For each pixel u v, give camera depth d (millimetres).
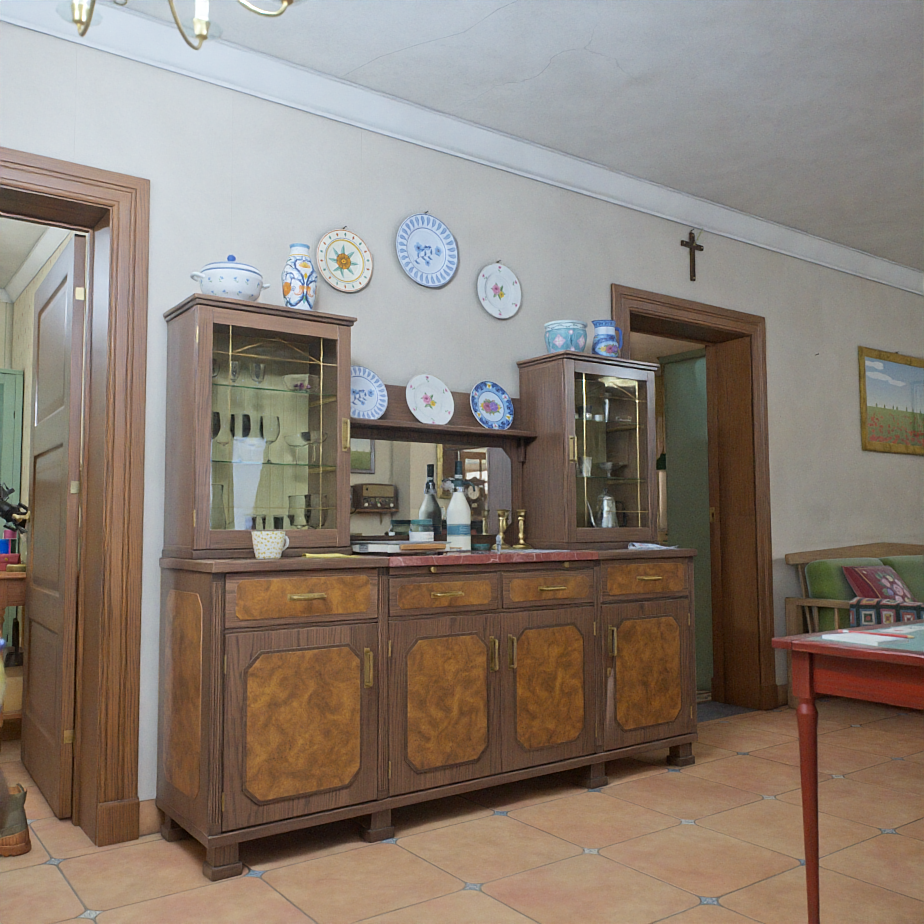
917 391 5951
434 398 3572
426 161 3679
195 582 2636
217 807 2492
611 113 3629
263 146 3249
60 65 2847
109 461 2848
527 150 3912
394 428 3413
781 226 4977
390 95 3466
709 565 5360
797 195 4538
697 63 3241
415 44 3105
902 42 3108
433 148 3694
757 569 4815
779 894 2373
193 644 2624
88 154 2882
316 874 2527
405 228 3568
